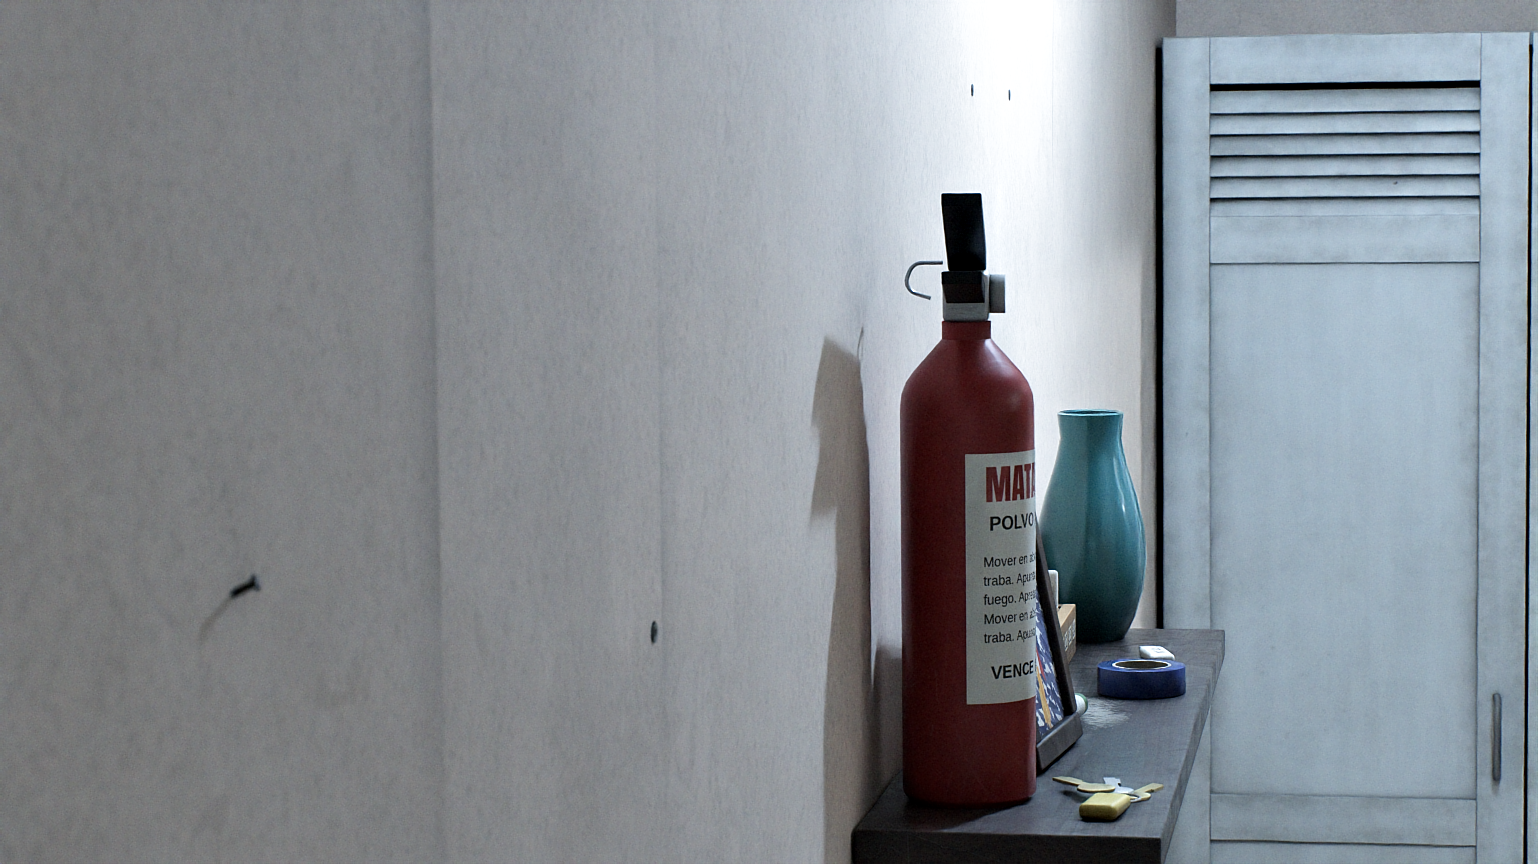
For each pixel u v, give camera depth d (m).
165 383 0.803
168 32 0.804
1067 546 2.537
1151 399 4.375
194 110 0.822
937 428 1.897
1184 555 4.439
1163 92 4.394
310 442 0.912
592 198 1.241
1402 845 4.427
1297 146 4.375
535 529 1.158
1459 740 4.404
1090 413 2.585
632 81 1.307
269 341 0.878
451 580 1.053
